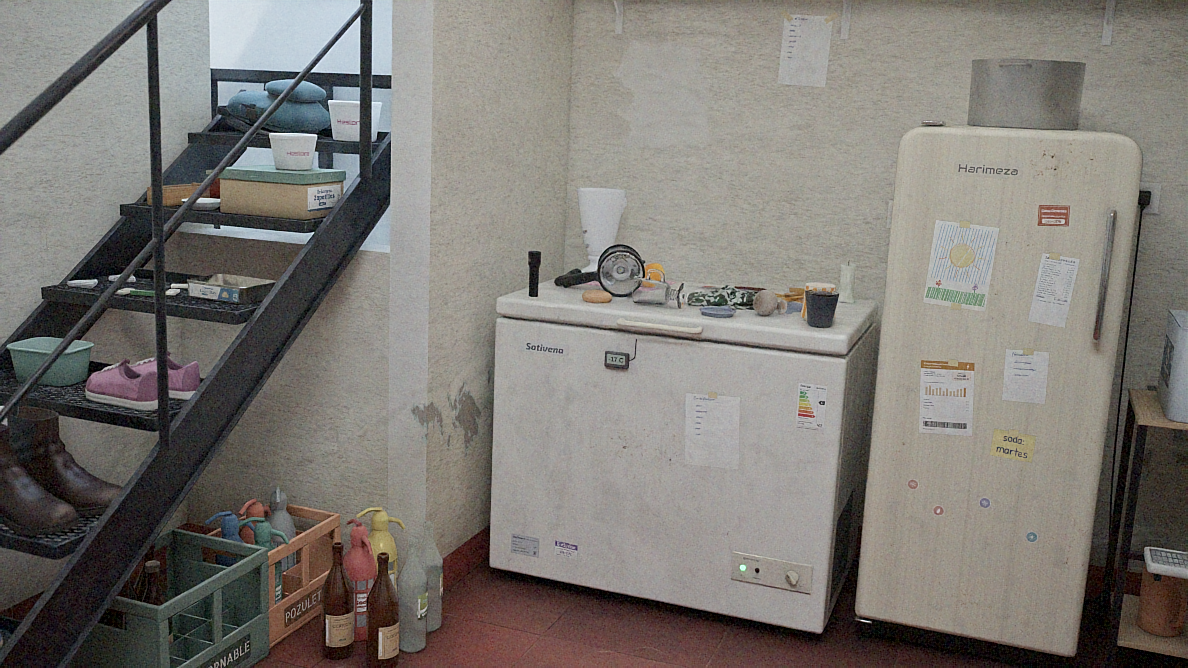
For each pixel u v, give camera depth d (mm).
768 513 3081
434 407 3150
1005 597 2942
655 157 3747
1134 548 3410
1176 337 2853
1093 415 2793
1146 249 3265
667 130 3717
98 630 2594
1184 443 3313
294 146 2892
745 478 3088
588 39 3763
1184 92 3166
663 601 3240
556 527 3323
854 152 3515
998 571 2938
